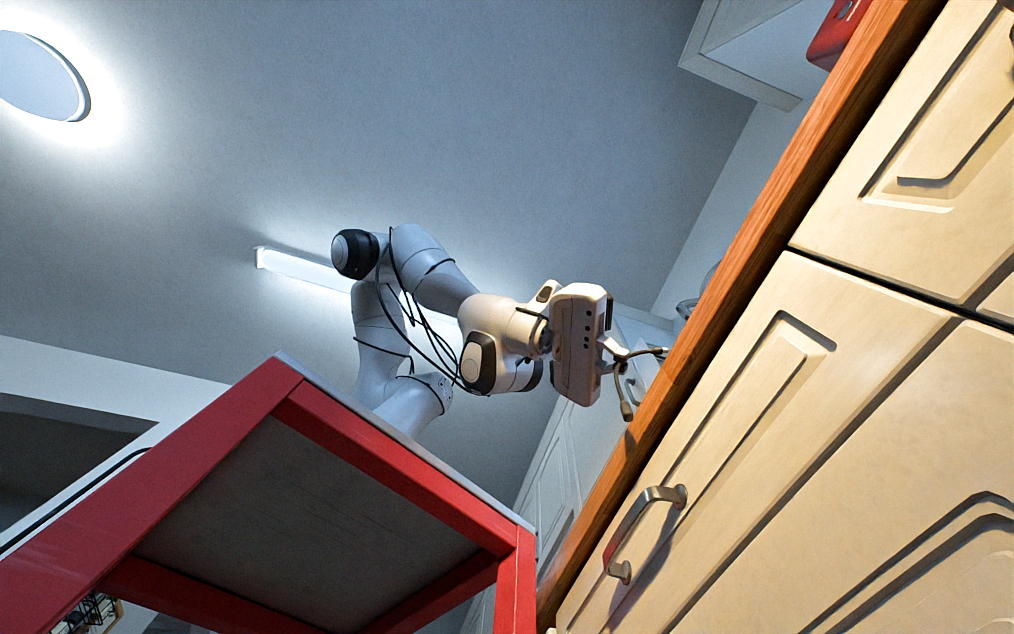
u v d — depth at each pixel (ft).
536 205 5.733
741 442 1.051
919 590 0.635
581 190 5.648
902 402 0.705
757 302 1.135
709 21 3.981
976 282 0.657
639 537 1.404
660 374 1.440
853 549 0.717
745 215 4.713
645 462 1.520
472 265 6.150
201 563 1.914
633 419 1.556
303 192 5.604
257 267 5.795
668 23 4.788
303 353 6.863
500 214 5.784
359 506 1.757
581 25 4.774
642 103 5.161
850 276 0.877
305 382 1.410
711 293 1.261
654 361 3.679
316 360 6.937
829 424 0.821
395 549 1.910
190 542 1.838
